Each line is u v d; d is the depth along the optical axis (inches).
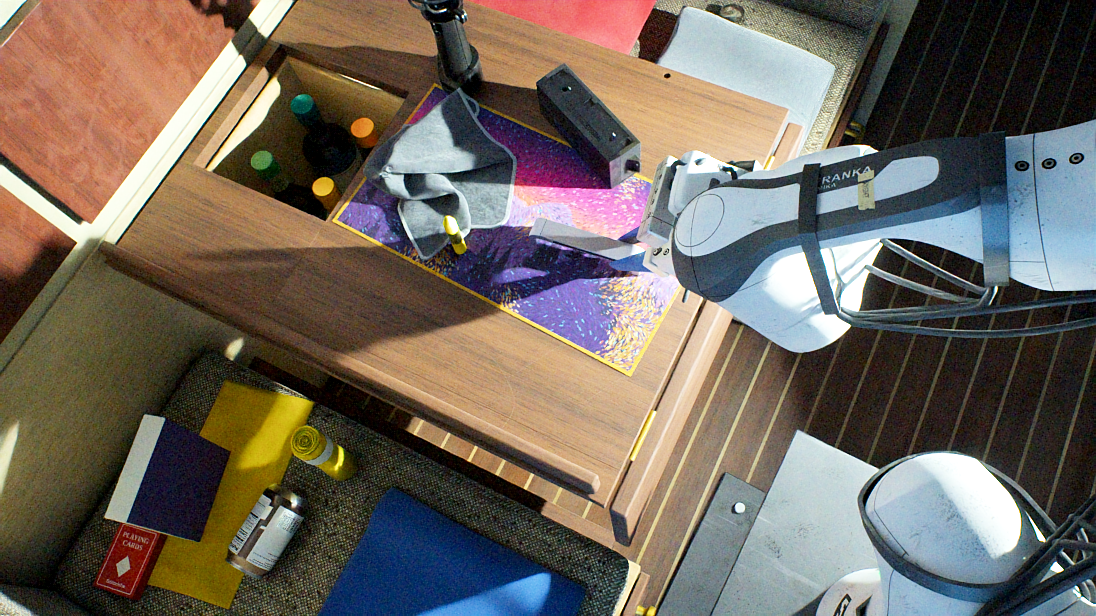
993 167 21.39
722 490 62.19
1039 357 64.37
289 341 37.63
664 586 60.45
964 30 76.43
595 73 43.62
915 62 75.61
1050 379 63.65
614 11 54.05
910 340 65.80
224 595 45.53
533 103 43.25
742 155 40.96
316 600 45.11
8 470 41.82
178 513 44.26
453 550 44.43
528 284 39.30
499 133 42.69
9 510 42.91
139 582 45.45
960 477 23.71
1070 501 60.19
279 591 45.47
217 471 47.43
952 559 22.78
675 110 42.31
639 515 42.36
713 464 63.48
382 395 37.88
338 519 46.68
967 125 72.66
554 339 38.16
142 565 45.76
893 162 23.27
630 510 35.98
